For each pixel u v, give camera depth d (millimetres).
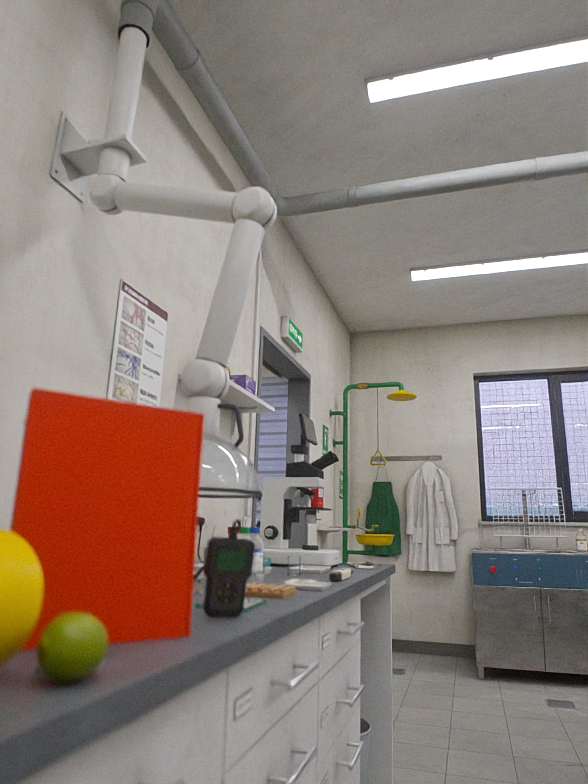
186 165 2259
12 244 1336
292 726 989
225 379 1211
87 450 692
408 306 4814
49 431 670
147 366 1892
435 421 5028
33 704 428
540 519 4656
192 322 2243
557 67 2255
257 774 819
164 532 730
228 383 1227
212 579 871
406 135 2706
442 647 4517
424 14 2043
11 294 1326
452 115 2559
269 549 2060
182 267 2184
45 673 475
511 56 2166
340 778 1312
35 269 1408
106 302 1695
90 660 487
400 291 4514
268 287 3178
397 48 2201
